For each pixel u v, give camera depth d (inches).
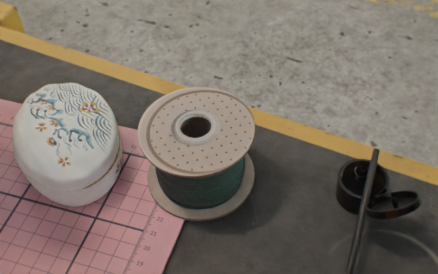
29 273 13.56
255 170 15.19
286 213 14.32
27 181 15.23
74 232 14.18
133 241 13.93
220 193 13.94
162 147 13.36
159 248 13.78
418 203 12.68
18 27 20.59
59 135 14.29
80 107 14.99
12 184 15.20
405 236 13.69
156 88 17.30
